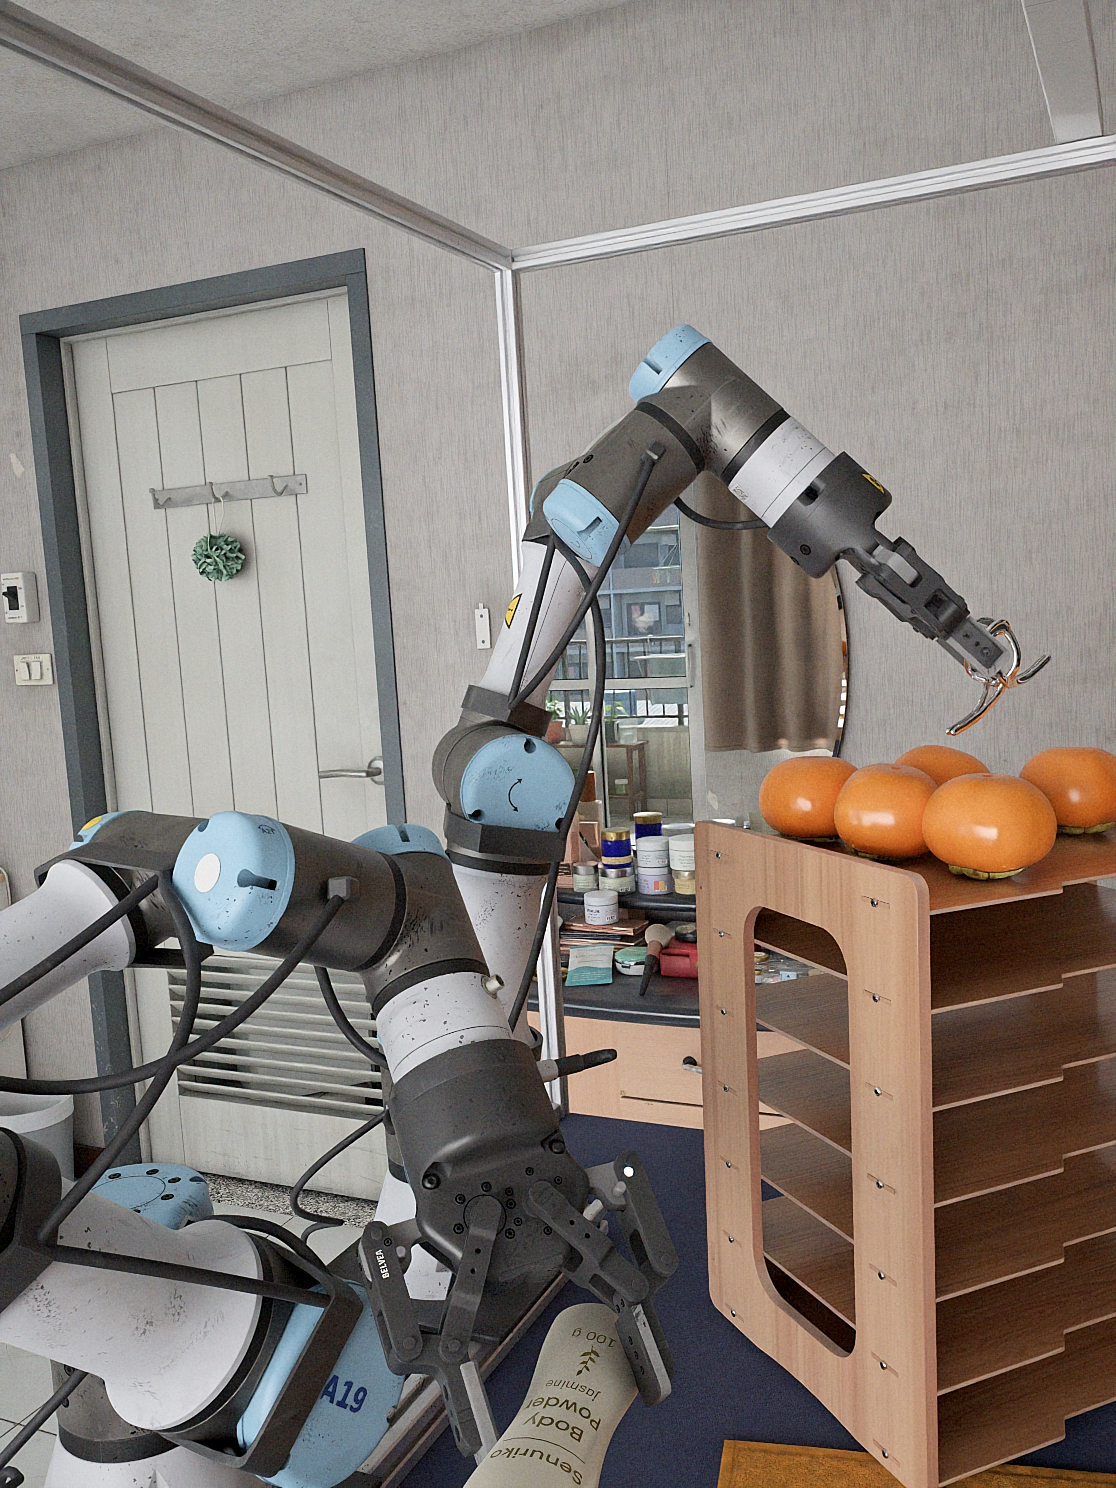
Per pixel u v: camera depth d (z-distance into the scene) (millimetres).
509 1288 577
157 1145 3166
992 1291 864
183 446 2864
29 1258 484
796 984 987
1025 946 855
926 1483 761
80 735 2983
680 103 2215
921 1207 742
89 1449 673
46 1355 529
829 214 1150
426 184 2433
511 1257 570
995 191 2028
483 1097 587
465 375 2451
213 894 575
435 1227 570
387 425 2535
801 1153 956
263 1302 579
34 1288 502
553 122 2313
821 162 2131
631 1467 818
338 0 2160
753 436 836
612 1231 1124
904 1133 751
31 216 2837
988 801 776
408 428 2516
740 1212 938
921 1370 756
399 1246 560
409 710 2599
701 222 1190
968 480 2099
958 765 902
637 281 2287
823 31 2103
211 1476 690
